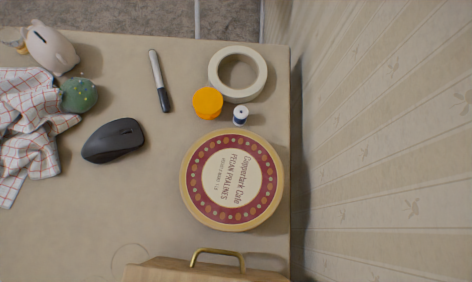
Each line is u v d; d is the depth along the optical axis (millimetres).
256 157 423
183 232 452
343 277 329
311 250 447
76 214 457
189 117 512
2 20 1433
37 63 541
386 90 268
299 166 555
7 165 461
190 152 424
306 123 528
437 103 201
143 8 1470
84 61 544
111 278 429
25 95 461
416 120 222
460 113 181
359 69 327
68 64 504
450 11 195
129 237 448
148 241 446
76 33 563
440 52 202
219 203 402
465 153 175
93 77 534
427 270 199
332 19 428
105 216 457
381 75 279
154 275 305
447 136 190
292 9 726
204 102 486
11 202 459
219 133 434
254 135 434
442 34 201
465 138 176
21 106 448
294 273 532
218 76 510
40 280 427
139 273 306
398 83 250
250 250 445
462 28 184
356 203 311
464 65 181
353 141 329
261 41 1320
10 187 467
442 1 204
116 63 544
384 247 253
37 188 469
